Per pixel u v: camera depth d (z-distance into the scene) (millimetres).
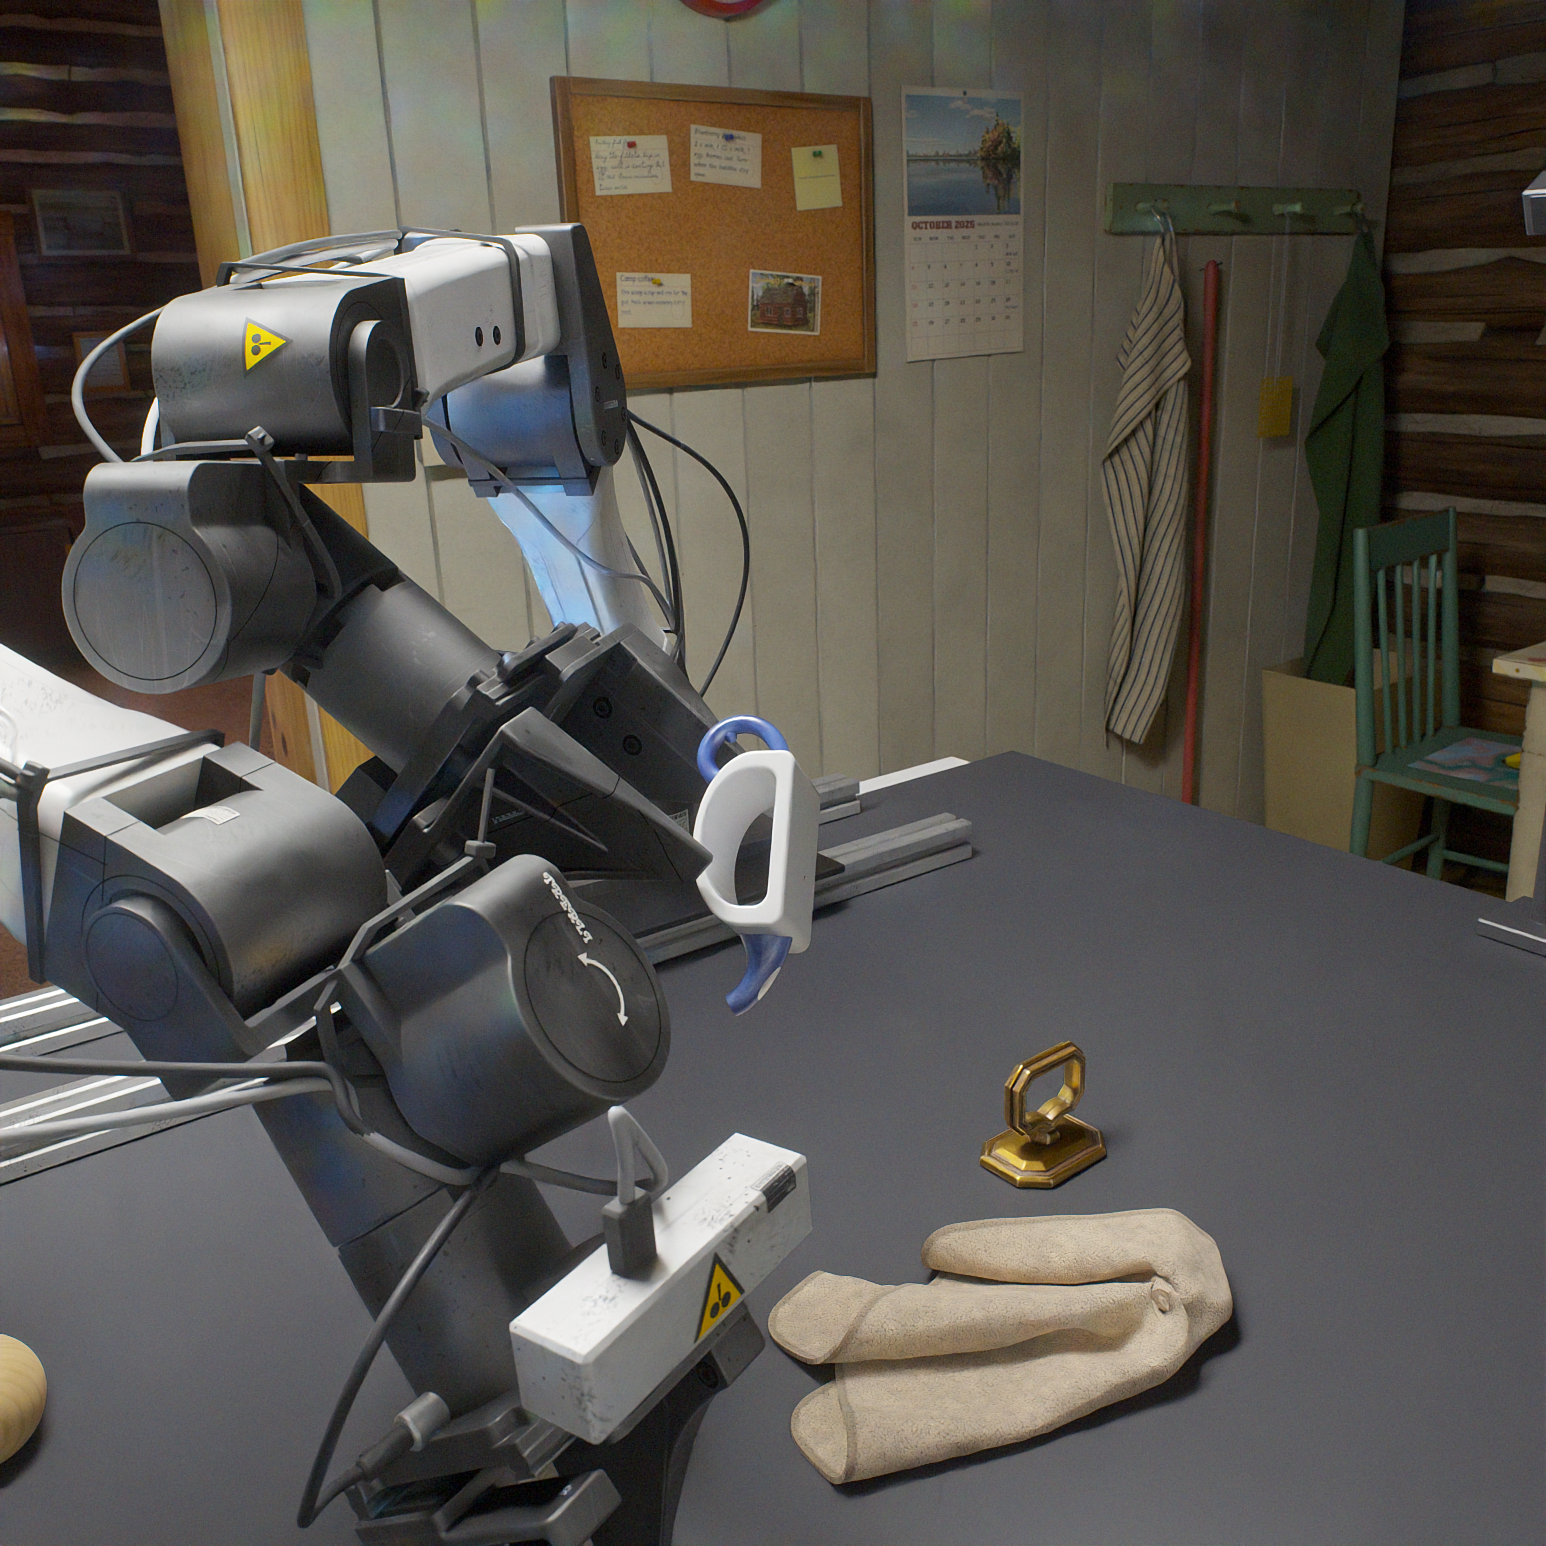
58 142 5907
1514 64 2874
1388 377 3204
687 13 2021
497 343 637
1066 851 1091
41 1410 541
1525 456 3000
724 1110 755
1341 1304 592
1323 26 2840
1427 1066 771
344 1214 385
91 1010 851
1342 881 1016
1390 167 3125
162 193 6182
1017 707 2764
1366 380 2987
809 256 2219
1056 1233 604
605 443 729
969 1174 691
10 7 5711
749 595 2320
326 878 404
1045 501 2680
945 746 2671
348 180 1799
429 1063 361
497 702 463
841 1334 579
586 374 700
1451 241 3041
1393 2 2954
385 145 1817
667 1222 354
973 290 2449
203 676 428
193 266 6326
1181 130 2669
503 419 718
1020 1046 808
